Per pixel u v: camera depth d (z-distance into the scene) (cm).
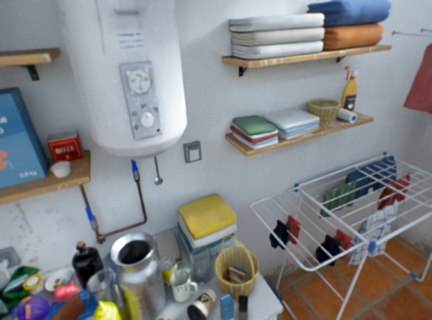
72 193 108.0
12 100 72.9
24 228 105.0
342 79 151.9
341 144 176.7
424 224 224.3
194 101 115.8
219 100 121.2
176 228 138.3
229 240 123.3
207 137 126.5
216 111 122.9
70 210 110.5
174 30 73.8
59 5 62.0
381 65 162.3
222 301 89.6
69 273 113.5
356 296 195.9
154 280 89.0
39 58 66.5
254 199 159.7
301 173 170.0
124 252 91.8
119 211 121.2
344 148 180.0
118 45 63.3
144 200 124.9
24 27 80.5
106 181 112.5
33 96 88.6
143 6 62.6
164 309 99.3
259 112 134.5
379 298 193.8
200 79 112.9
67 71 90.1
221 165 137.4
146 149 78.5
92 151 104.7
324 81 146.2
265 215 170.8
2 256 100.3
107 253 125.1
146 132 73.8
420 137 211.9
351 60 149.0
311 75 140.1
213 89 117.6
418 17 159.8
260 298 101.6
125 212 122.9
